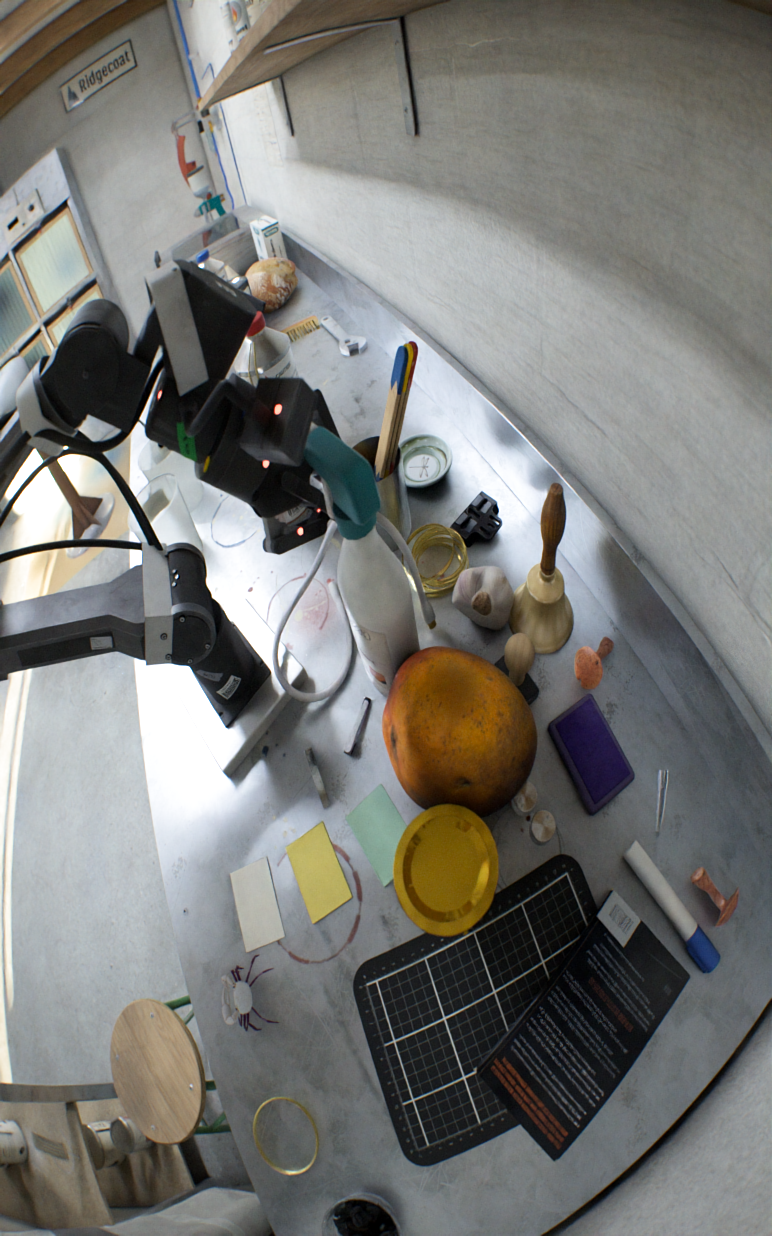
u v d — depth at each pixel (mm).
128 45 1503
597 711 424
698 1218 116
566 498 482
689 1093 235
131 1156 730
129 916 1242
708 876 316
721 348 234
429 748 341
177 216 2554
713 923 307
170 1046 698
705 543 323
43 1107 524
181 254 1555
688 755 391
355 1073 313
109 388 243
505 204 377
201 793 469
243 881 413
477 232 443
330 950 372
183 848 439
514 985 328
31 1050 957
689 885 332
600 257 305
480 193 402
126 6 1259
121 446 2769
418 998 338
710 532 313
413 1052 314
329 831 429
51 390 224
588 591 506
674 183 203
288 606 519
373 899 391
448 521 594
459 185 425
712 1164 154
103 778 1521
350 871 407
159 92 1878
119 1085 642
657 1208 158
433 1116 282
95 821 1433
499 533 570
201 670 438
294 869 413
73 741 1631
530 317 433
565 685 457
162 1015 733
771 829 296
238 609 562
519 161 327
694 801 367
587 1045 273
